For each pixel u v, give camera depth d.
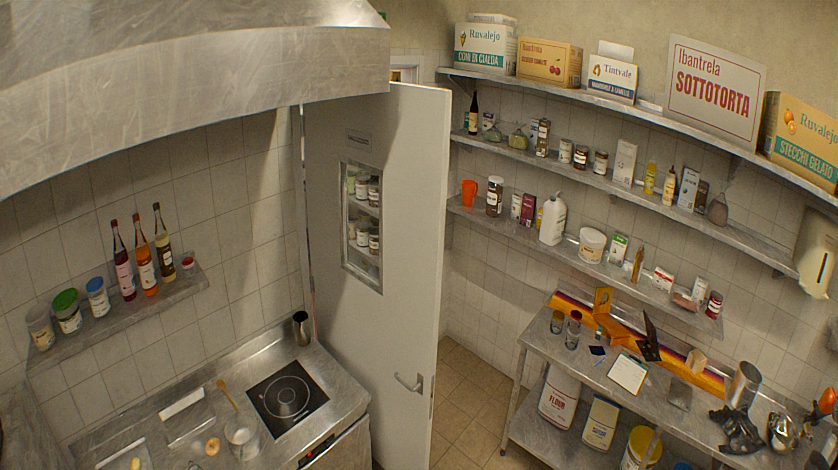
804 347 1.373
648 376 1.910
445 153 1.331
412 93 1.342
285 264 2.035
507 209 2.891
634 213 2.186
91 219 1.117
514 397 2.391
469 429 2.810
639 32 1.878
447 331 3.738
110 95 0.578
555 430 2.502
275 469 1.408
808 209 1.243
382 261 1.692
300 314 2.097
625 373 1.938
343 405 1.746
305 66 0.974
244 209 1.746
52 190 0.942
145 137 0.673
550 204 2.407
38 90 0.430
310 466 1.588
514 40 2.318
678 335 2.095
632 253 2.253
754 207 1.561
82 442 1.160
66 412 1.096
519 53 2.187
